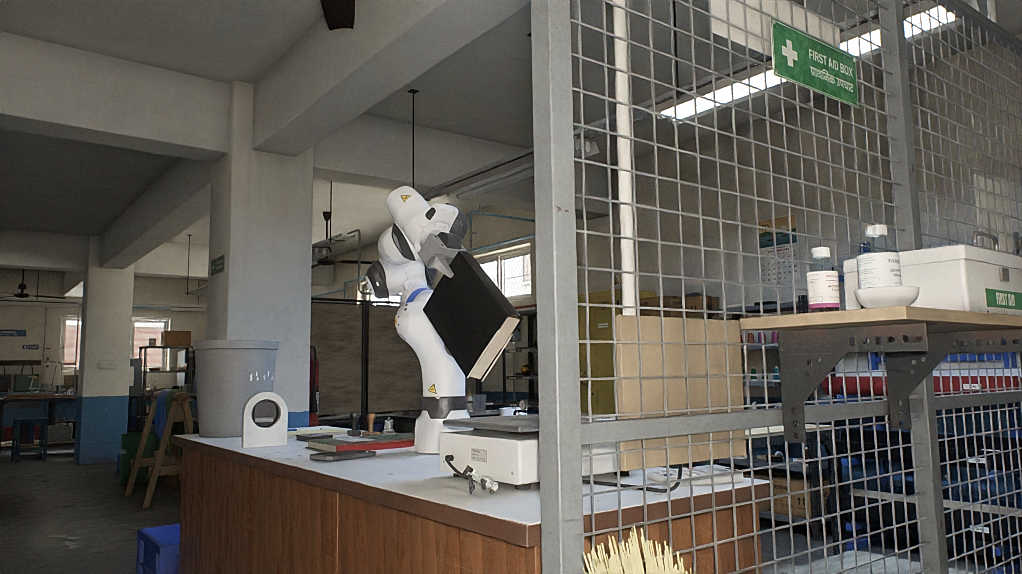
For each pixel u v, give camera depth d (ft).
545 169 3.166
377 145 18.096
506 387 26.645
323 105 13.306
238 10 12.777
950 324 3.655
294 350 15.984
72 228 31.137
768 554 14.497
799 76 4.501
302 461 5.627
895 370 4.668
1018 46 6.876
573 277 3.139
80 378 32.456
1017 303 4.123
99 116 14.298
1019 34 14.149
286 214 16.180
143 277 46.185
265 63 14.967
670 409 3.587
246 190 15.702
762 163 18.575
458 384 6.143
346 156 17.558
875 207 16.199
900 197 5.206
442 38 10.712
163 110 15.068
